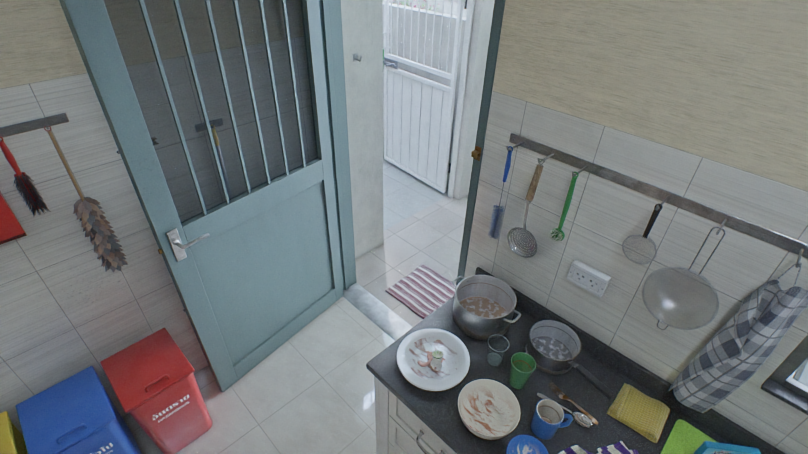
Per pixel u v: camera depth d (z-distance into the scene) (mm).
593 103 1134
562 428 1254
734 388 1077
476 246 1702
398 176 4221
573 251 1377
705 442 1147
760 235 972
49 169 1440
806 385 1049
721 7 858
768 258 982
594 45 1070
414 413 1309
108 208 1637
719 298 1102
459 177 3761
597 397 1341
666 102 1006
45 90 1338
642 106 1048
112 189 1617
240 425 2102
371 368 1409
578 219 1314
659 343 1285
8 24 1206
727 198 995
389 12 3680
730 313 1097
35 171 1413
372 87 2537
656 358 1314
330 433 2085
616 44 1032
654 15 950
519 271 1588
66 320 1706
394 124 4102
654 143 1064
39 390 1748
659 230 1145
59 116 1392
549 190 1347
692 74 944
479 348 1487
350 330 2619
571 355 1468
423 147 3898
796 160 872
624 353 1395
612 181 1181
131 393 1701
